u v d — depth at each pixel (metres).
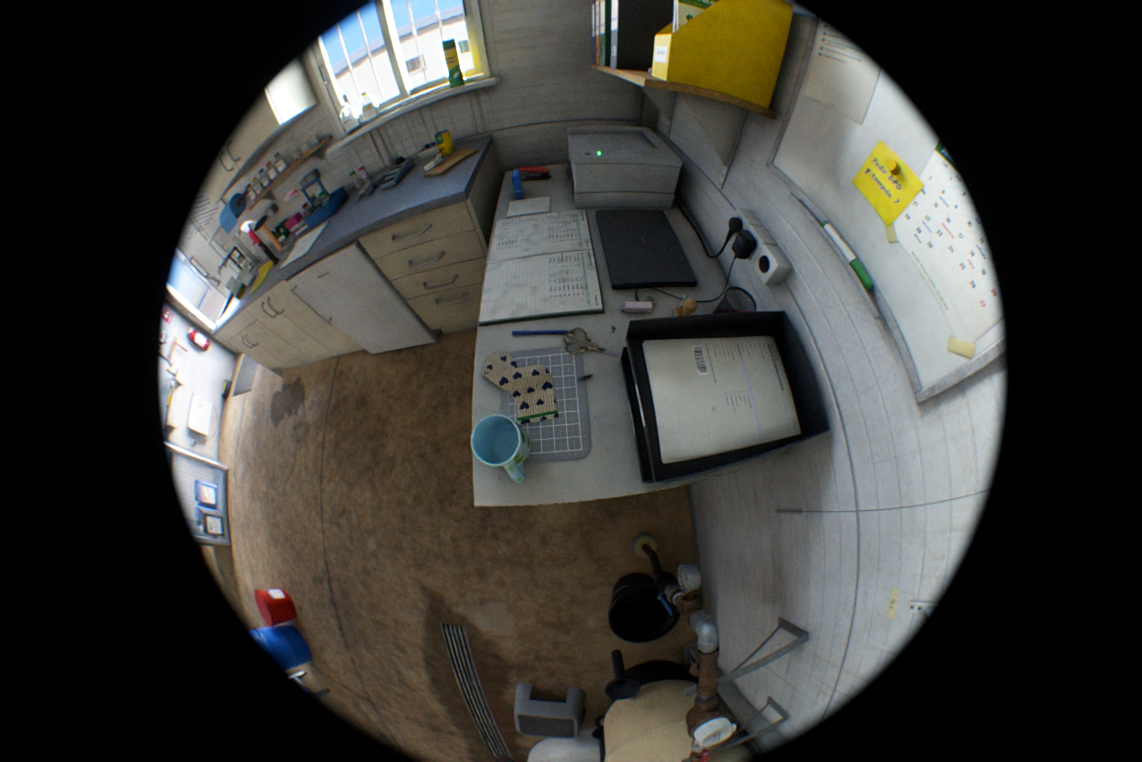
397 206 0.647
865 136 0.120
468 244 0.870
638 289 0.642
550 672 0.730
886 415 0.222
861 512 0.242
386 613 0.795
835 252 0.258
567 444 0.494
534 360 0.565
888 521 0.177
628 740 0.255
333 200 0.693
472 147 0.821
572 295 0.620
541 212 0.783
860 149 0.144
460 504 1.104
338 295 0.880
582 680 0.706
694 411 0.415
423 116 0.683
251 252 0.756
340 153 0.646
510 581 0.956
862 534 0.225
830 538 0.301
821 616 0.237
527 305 0.611
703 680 0.229
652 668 0.689
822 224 0.273
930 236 0.093
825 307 0.344
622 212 0.743
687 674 0.652
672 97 0.596
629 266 0.642
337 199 0.716
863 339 0.266
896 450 0.194
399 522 1.043
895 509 0.170
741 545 0.634
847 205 0.222
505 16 0.336
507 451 0.482
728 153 0.472
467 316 1.273
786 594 0.376
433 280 0.998
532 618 0.875
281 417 1.248
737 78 0.226
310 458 1.141
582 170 0.659
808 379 0.390
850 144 0.156
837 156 0.194
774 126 0.297
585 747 0.355
